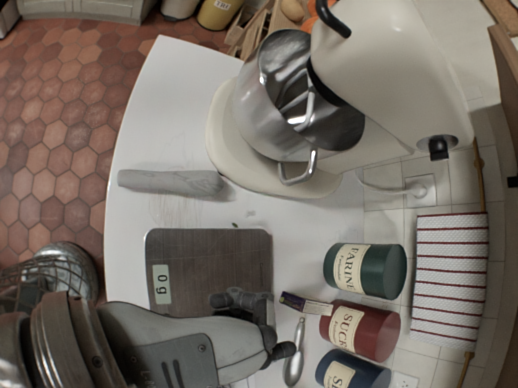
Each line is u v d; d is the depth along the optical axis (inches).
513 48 5.50
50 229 21.61
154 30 32.79
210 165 13.36
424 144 11.33
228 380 3.27
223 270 13.03
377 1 4.36
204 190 11.80
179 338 2.80
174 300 10.72
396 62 5.49
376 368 16.15
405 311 19.66
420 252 17.38
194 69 12.11
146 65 9.65
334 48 5.88
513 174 12.66
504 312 12.32
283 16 17.76
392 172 22.07
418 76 5.87
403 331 19.45
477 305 12.77
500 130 13.27
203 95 12.79
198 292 11.79
